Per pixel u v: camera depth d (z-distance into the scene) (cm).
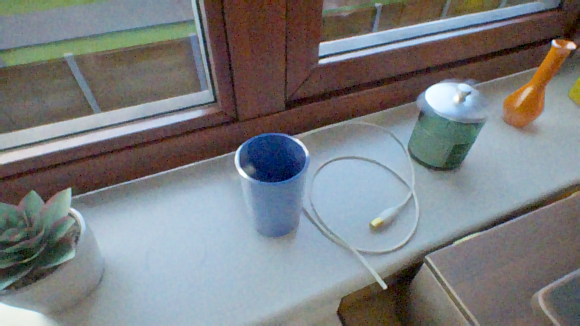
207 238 36.7
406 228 38.0
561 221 34.6
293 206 33.2
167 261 34.7
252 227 37.8
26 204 27.7
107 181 40.8
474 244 32.5
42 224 28.8
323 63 43.8
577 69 64.9
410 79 51.6
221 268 34.2
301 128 48.8
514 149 48.0
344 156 45.9
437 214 39.5
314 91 46.4
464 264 31.0
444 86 42.3
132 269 34.0
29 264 27.5
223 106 41.0
